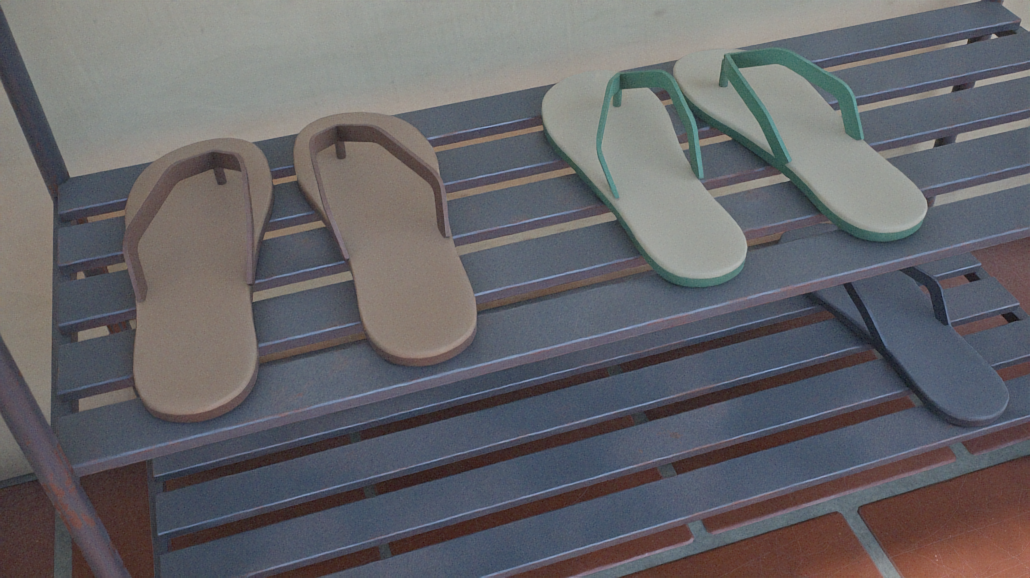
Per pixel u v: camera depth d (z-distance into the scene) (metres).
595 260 0.647
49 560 0.875
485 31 0.779
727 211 0.679
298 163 0.704
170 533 0.777
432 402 0.863
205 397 0.553
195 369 0.570
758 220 0.672
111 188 0.711
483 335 0.601
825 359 0.897
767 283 0.628
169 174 0.634
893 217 0.651
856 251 0.648
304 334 0.605
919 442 0.823
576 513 0.781
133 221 0.614
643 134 0.724
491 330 0.604
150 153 0.760
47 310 0.826
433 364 0.582
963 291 0.947
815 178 0.682
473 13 0.766
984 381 0.852
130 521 0.902
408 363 0.579
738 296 0.620
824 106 0.742
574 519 0.777
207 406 0.549
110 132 0.739
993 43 0.826
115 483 0.932
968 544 0.868
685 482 0.799
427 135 0.749
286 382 0.577
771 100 0.753
